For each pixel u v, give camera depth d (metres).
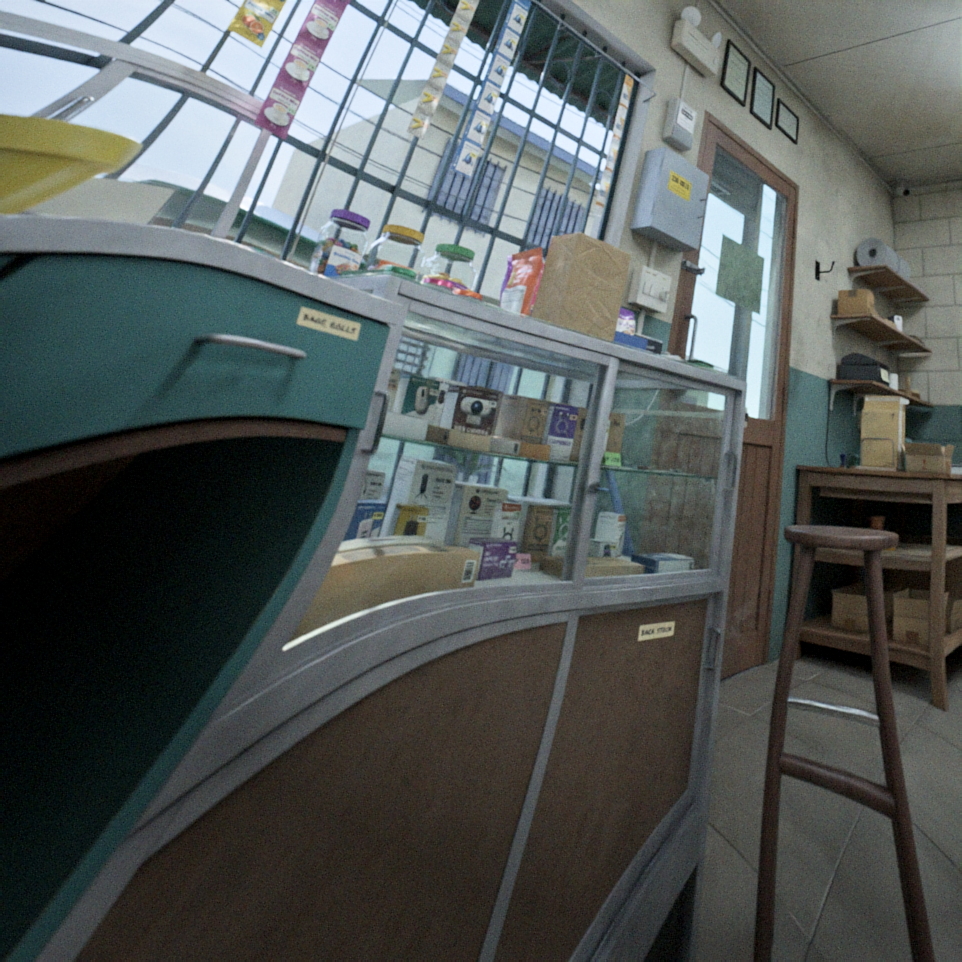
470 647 0.892
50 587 0.888
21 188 0.619
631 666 1.154
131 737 0.669
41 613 0.863
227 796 0.732
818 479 2.654
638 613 1.203
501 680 0.924
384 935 0.843
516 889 0.972
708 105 2.679
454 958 0.902
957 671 2.345
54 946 0.687
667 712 1.211
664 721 1.202
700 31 2.740
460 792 0.885
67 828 0.652
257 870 0.757
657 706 1.192
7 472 0.579
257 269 0.677
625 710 1.127
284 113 1.192
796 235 3.148
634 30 2.345
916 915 1.114
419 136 1.460
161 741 0.645
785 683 1.231
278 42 1.339
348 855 0.806
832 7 2.912
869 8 2.898
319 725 0.768
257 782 0.744
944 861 1.527
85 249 0.584
